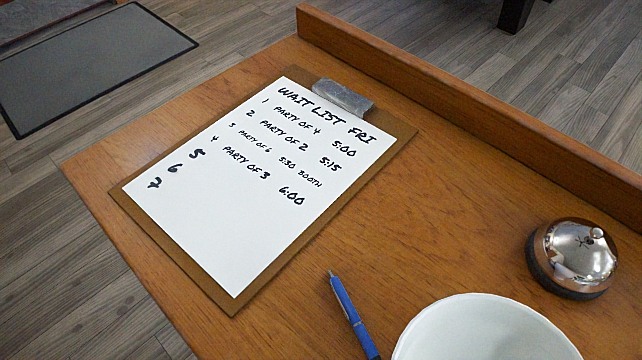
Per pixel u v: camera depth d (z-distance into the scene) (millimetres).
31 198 1740
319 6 2761
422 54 2374
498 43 2445
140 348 1327
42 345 1330
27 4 2509
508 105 444
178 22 2669
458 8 2724
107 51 2462
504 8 2373
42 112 2106
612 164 386
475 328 320
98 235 1613
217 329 346
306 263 385
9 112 2115
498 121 449
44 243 1591
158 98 2160
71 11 2739
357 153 467
